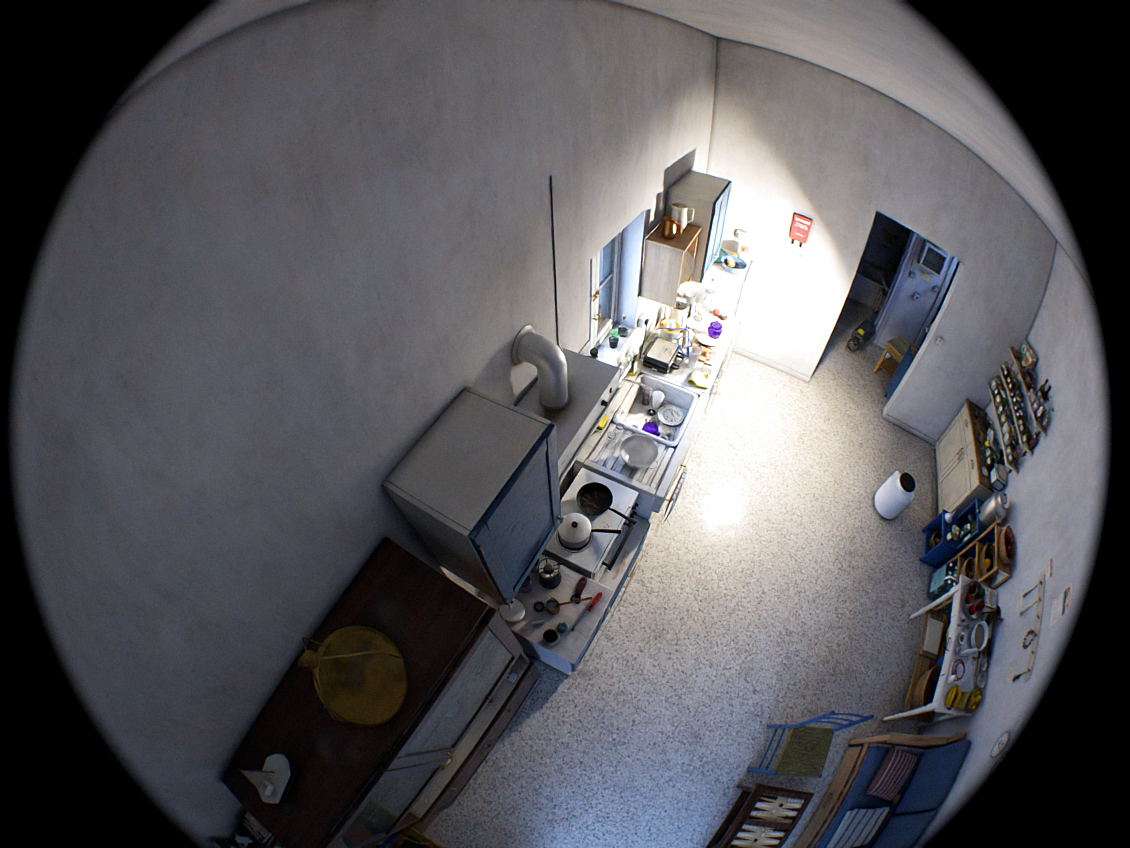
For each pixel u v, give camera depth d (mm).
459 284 1129
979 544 2130
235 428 657
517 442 1225
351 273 789
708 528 3259
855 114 2000
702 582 2987
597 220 1730
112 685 304
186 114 273
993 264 1915
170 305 440
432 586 1144
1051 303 1351
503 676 1548
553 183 1311
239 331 598
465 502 1110
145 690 423
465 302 1188
